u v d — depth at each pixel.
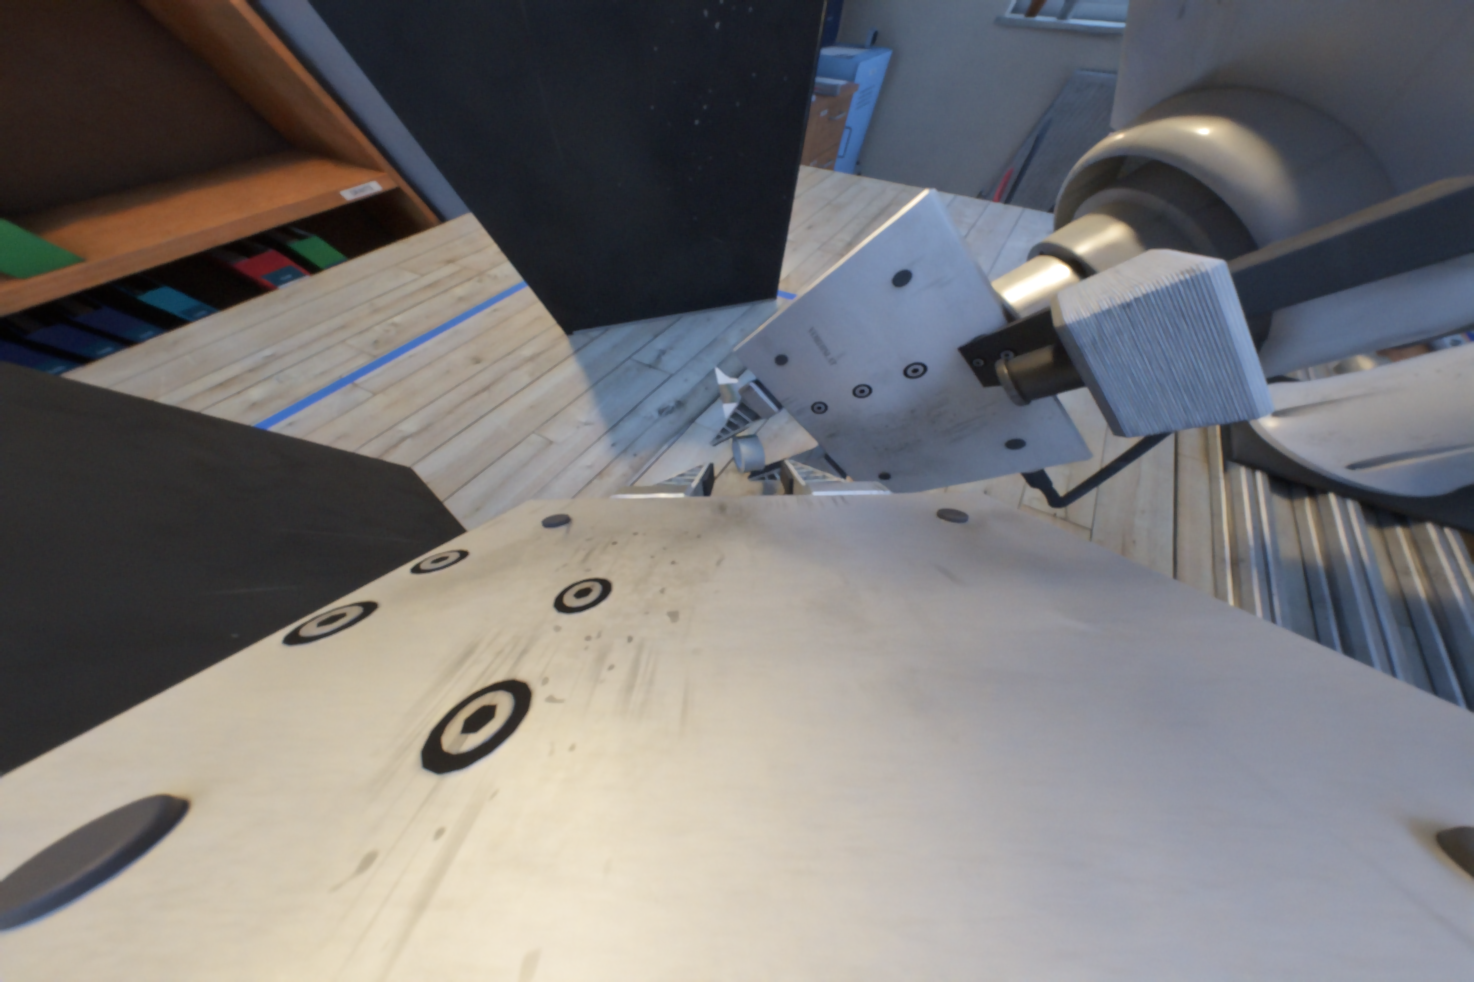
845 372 0.123
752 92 0.206
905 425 0.128
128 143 0.506
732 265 0.327
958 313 0.096
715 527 0.065
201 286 0.630
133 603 0.086
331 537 0.149
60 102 0.456
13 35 0.416
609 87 0.187
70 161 0.482
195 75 0.516
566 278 0.291
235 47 0.456
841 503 0.075
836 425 0.141
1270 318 0.067
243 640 0.095
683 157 0.229
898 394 0.120
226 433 0.160
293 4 0.391
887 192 0.556
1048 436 0.109
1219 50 0.052
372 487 0.204
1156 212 0.068
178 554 0.103
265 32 0.419
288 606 0.112
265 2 0.404
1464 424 0.202
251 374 0.319
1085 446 0.107
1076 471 0.277
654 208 0.255
